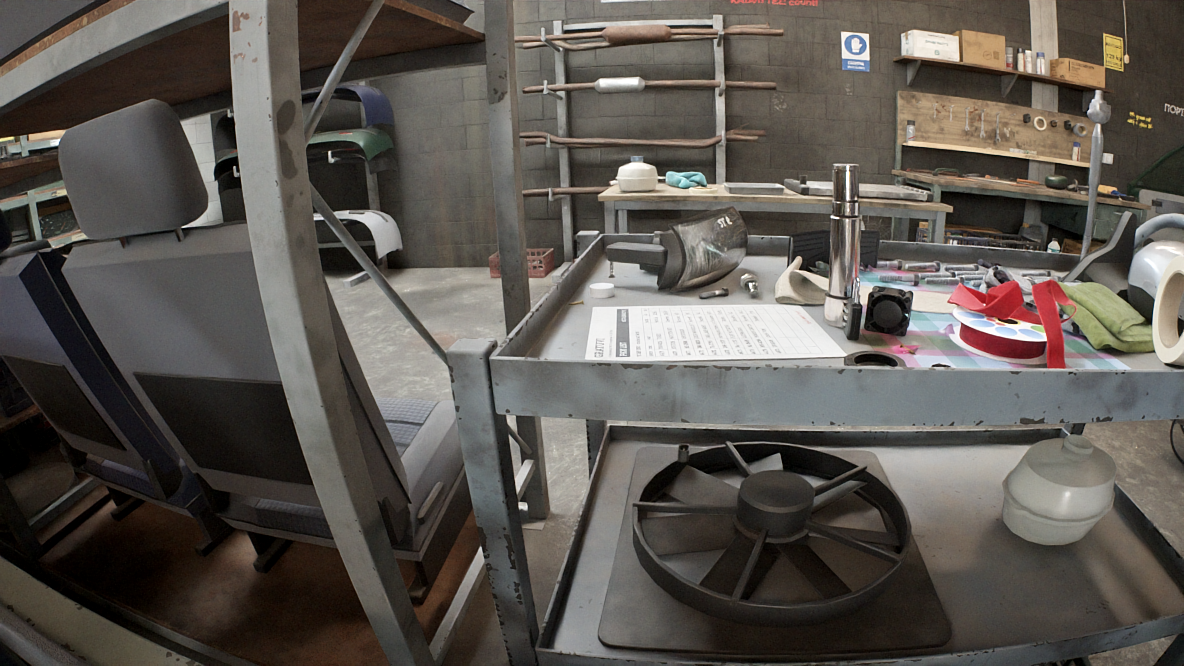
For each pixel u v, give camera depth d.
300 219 0.514
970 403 0.351
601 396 0.392
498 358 0.394
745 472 0.786
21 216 2.624
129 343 0.749
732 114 3.799
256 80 0.439
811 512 0.709
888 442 0.904
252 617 0.986
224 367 0.749
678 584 0.595
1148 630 0.411
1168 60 2.840
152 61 0.713
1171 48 2.788
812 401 0.369
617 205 2.238
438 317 3.319
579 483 1.700
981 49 3.077
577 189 3.808
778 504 0.654
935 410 0.357
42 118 0.859
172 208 0.580
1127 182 3.342
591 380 0.389
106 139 0.518
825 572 0.616
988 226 3.752
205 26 0.608
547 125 4.029
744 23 3.525
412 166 4.298
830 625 0.543
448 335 3.010
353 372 0.821
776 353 0.456
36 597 0.254
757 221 4.067
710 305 0.585
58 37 0.452
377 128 4.213
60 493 1.235
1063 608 0.497
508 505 0.448
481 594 1.252
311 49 0.926
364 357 2.740
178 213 0.588
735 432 0.940
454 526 1.250
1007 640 0.477
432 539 1.124
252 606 1.017
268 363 0.729
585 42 3.751
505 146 1.164
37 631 0.218
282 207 0.486
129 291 0.676
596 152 4.057
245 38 0.424
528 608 0.504
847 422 0.371
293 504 1.044
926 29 3.289
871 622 0.538
